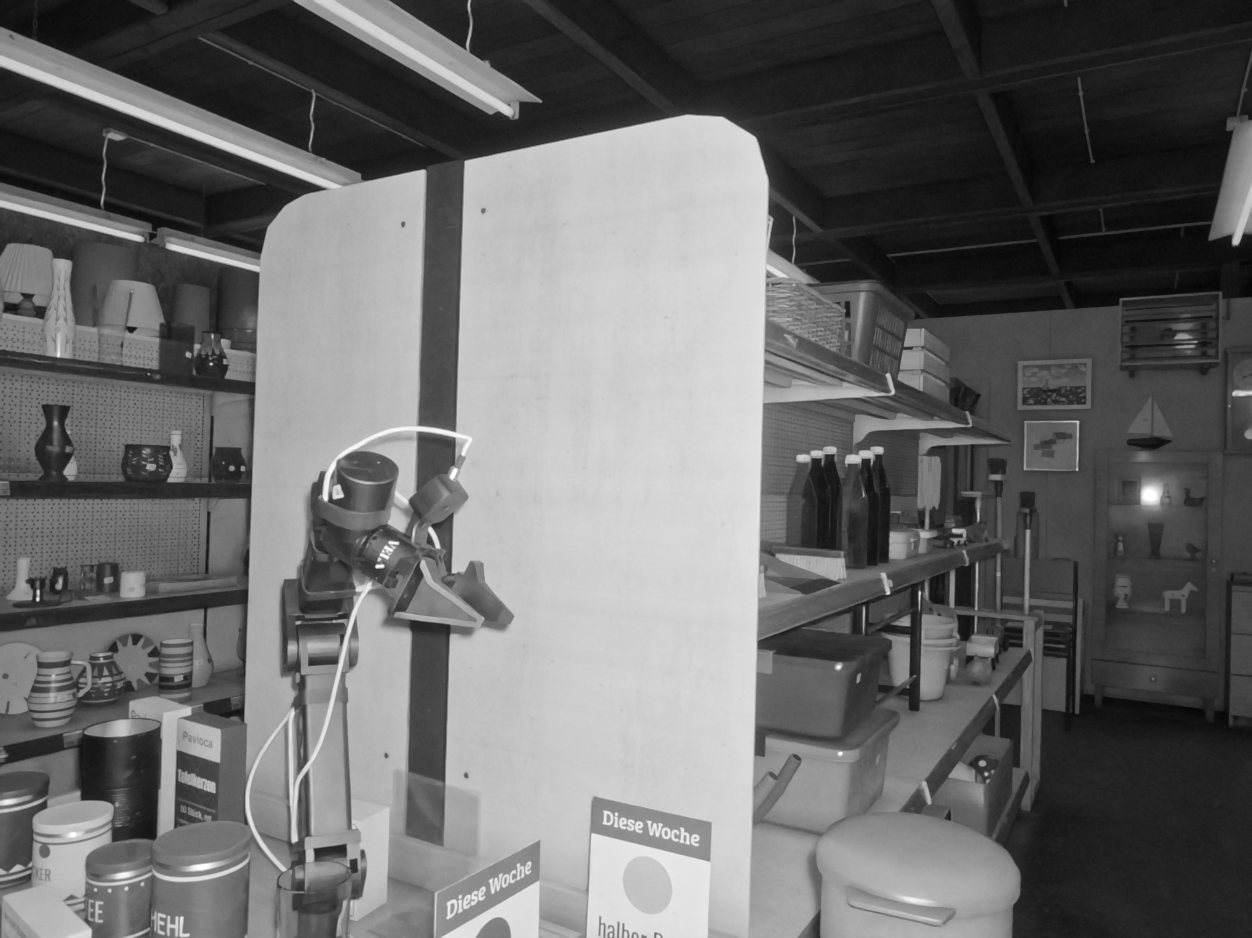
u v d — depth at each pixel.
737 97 3.777
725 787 1.074
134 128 4.032
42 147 4.761
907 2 3.163
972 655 3.196
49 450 2.465
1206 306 5.628
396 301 1.374
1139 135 4.266
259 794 1.424
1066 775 4.183
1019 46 3.216
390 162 4.806
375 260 1.399
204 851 1.004
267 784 1.494
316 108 4.222
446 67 2.715
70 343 2.603
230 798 1.310
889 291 2.147
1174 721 5.246
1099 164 4.596
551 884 1.135
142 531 3.009
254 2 2.885
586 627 1.181
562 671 1.199
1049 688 5.472
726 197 1.095
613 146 1.181
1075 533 5.970
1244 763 4.441
